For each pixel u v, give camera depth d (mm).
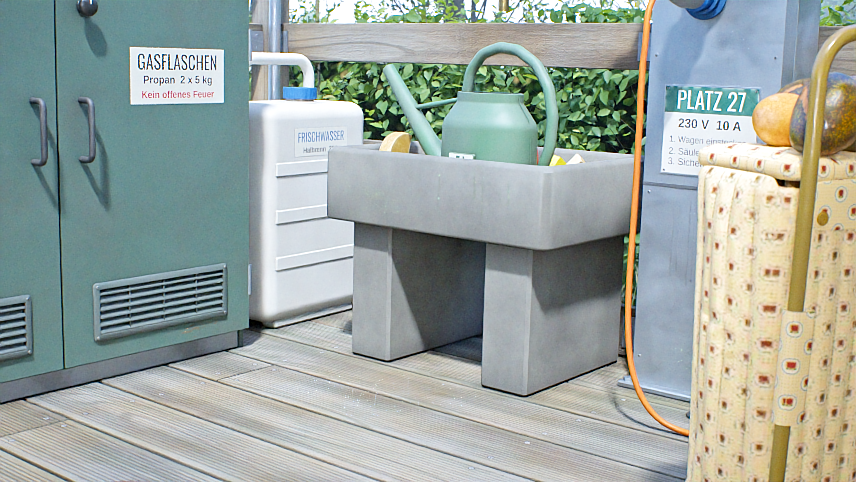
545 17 19713
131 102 1902
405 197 1991
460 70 4312
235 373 2011
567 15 3984
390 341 2103
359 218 2069
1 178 1728
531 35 2247
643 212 1944
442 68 4305
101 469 1527
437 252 2184
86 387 1902
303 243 2370
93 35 1826
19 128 1742
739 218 1114
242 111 2101
